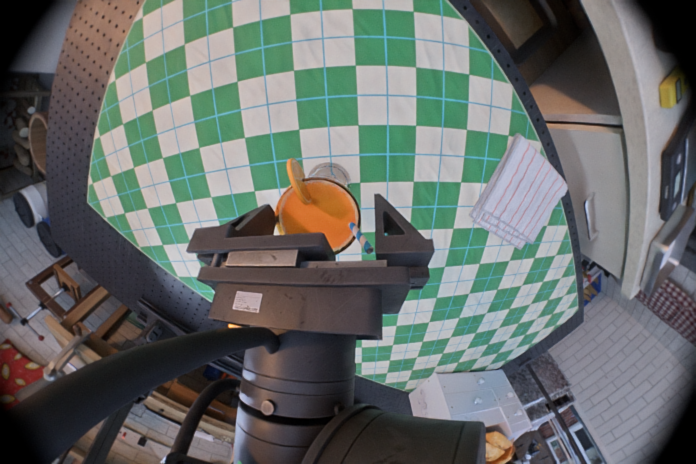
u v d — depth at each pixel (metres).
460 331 0.453
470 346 0.494
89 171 0.237
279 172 0.269
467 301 0.399
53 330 0.392
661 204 0.134
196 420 0.055
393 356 0.494
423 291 0.379
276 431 0.057
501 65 0.189
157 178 0.260
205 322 0.432
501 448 0.359
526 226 0.296
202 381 1.177
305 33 0.181
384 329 0.433
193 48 0.174
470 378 0.547
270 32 0.177
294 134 0.245
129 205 0.279
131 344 0.956
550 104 0.278
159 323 0.395
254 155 0.256
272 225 0.148
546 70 0.333
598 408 0.677
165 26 0.149
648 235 0.171
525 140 0.227
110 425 0.175
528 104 0.211
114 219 0.291
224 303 0.084
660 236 0.159
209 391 0.069
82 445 0.365
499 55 0.182
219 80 0.202
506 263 0.352
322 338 0.078
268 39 0.181
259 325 0.076
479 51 0.183
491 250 0.336
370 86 0.216
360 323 0.070
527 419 0.411
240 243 0.094
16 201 0.488
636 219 0.178
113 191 0.263
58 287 0.706
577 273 0.381
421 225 0.311
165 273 0.360
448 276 0.363
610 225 0.268
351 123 0.239
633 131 0.115
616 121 0.149
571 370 1.011
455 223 0.309
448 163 0.263
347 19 0.172
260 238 0.093
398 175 0.273
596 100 0.180
